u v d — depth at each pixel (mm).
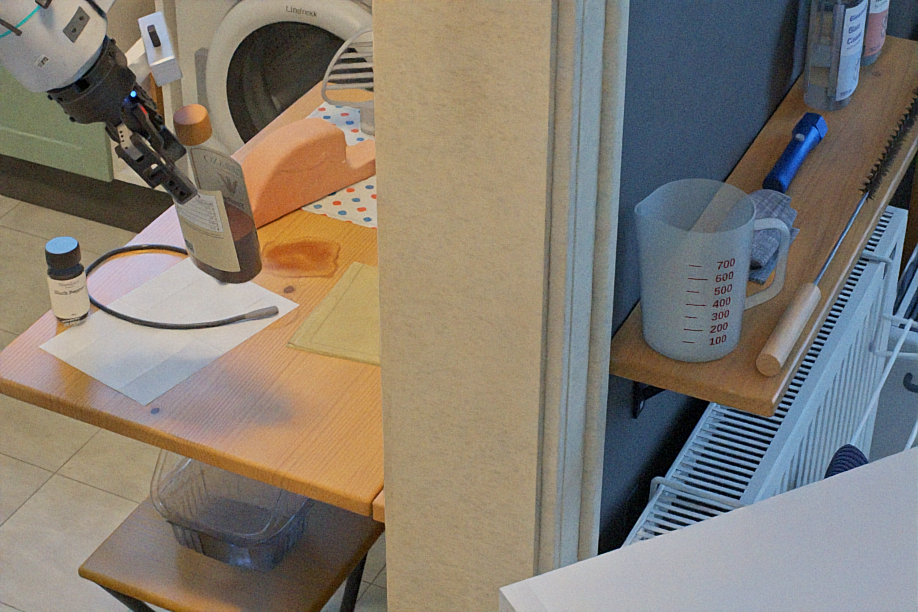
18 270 3584
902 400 2626
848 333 2096
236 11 3166
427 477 1643
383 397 1631
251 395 1991
